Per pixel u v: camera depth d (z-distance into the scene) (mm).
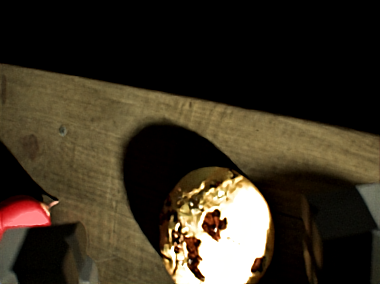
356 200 90
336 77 1118
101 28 1537
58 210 454
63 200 451
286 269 328
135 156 406
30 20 1749
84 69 1566
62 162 454
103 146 426
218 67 1291
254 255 320
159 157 392
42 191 468
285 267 328
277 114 340
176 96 388
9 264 85
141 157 402
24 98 493
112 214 416
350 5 1102
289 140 333
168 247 350
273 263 333
